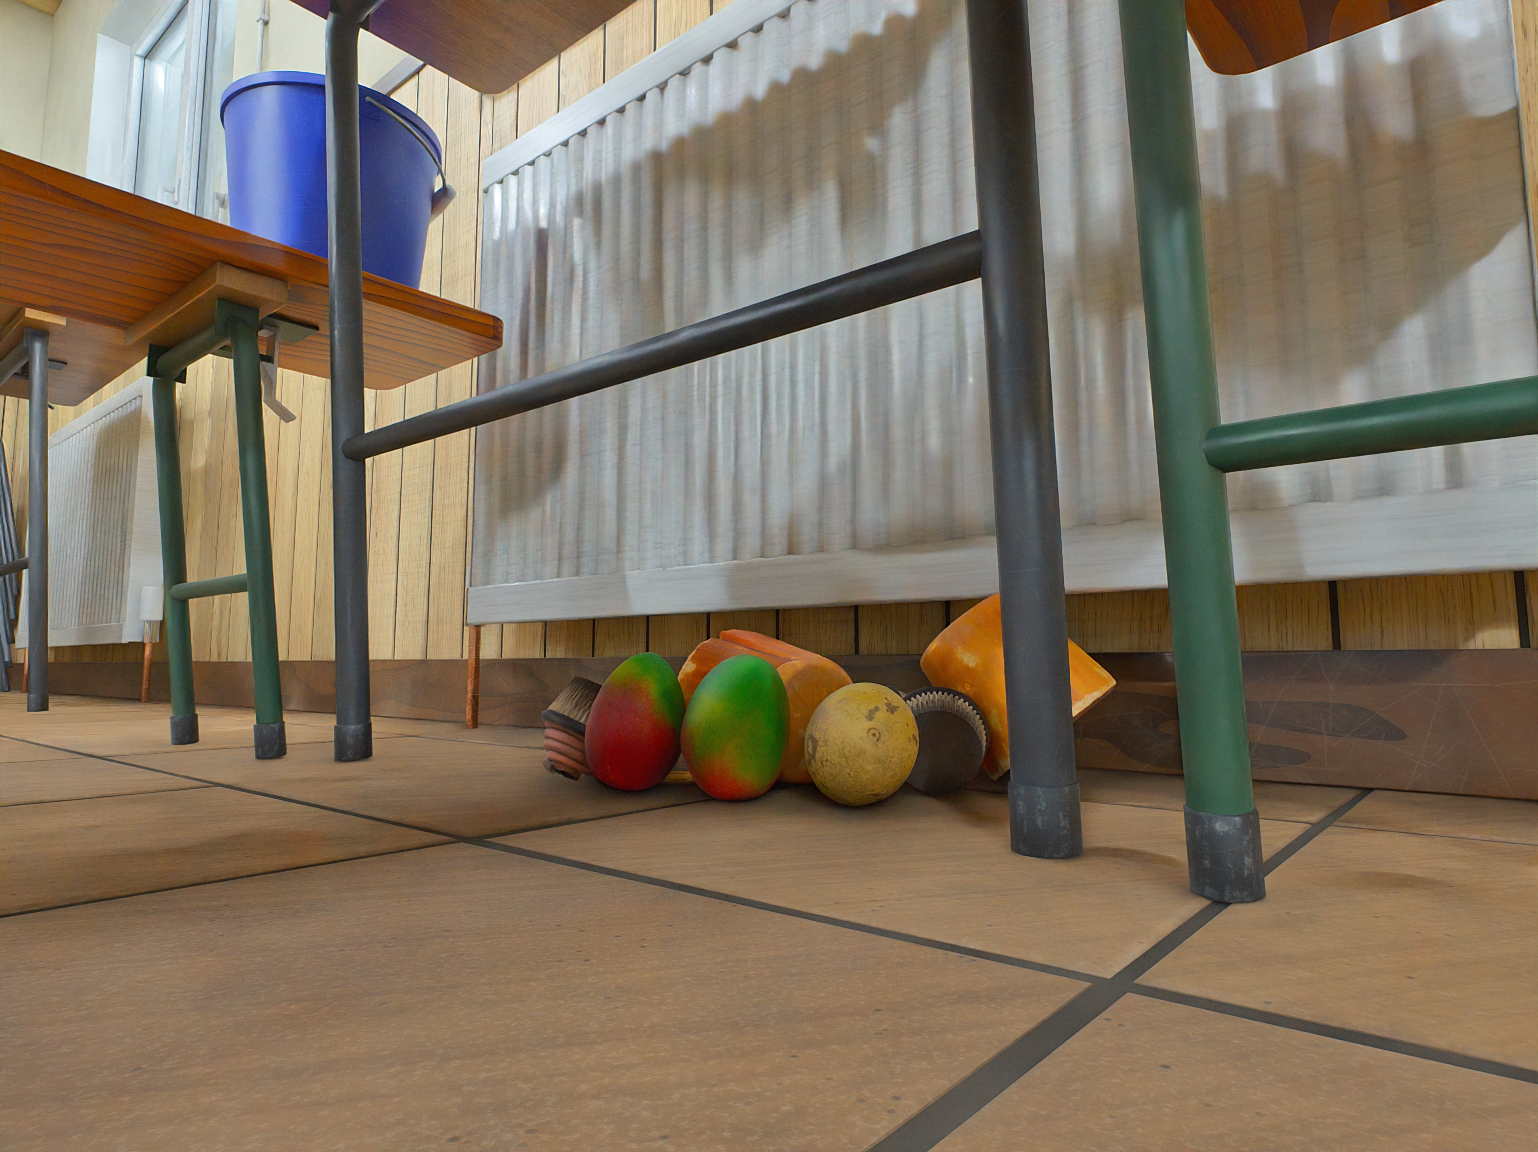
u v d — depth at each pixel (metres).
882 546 0.736
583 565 0.983
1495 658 0.554
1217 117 0.599
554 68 1.274
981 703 0.601
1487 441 0.490
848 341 0.782
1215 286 0.588
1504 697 0.549
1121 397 0.624
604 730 0.558
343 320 0.807
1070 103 0.667
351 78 0.826
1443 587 0.578
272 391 0.927
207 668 1.921
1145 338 0.613
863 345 0.765
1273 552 0.552
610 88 1.020
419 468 1.427
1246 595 0.651
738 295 0.865
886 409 0.750
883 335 0.758
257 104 0.906
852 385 0.775
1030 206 0.402
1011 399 0.398
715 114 0.906
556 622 1.167
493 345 1.004
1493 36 0.507
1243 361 0.577
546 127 1.096
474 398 0.672
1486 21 0.510
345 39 0.825
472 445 1.332
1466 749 0.559
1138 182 0.330
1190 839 0.325
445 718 1.308
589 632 1.123
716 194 0.896
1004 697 0.591
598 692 0.627
